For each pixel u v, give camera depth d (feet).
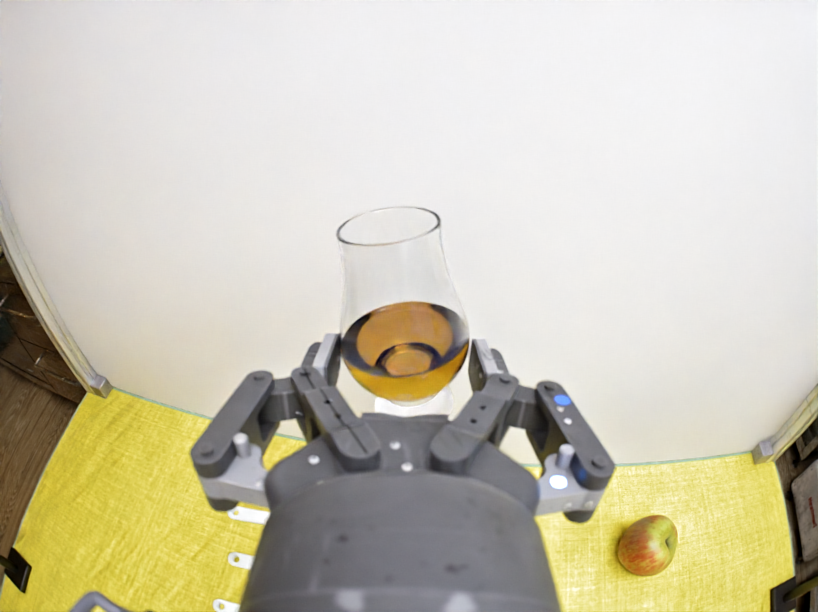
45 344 3.025
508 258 0.916
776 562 0.831
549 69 0.630
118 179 0.913
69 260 1.176
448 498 0.234
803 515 2.239
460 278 0.973
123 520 1.208
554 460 0.406
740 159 0.626
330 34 0.644
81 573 0.935
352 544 0.197
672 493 1.299
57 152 0.862
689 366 1.046
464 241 0.906
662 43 0.532
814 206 0.610
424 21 0.610
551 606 0.180
